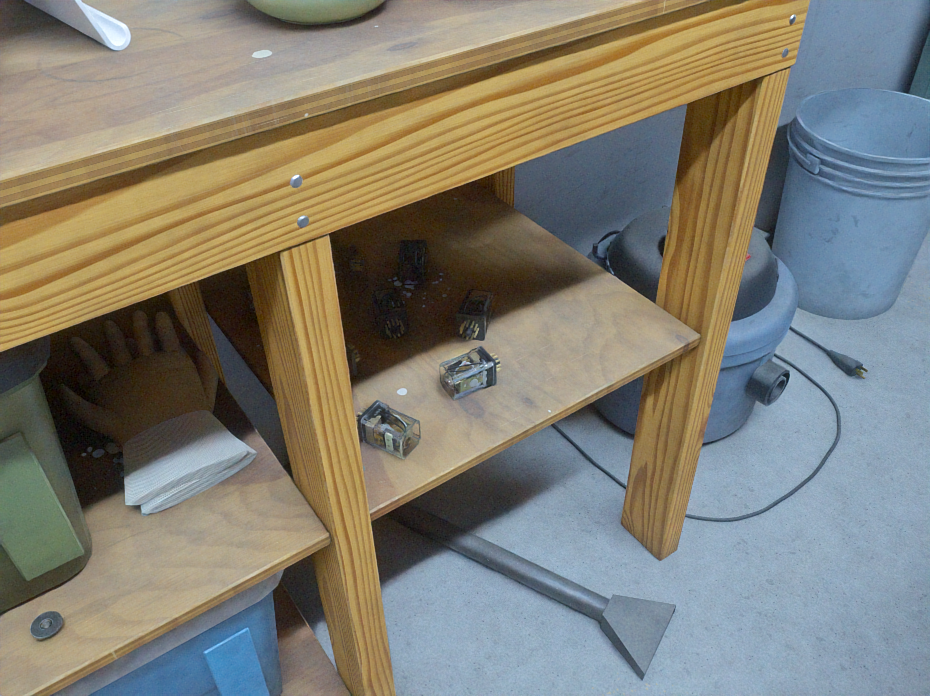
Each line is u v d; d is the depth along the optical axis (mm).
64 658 683
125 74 529
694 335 983
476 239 1151
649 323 1002
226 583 735
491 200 1231
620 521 1317
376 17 601
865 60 1805
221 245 534
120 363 886
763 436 1451
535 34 581
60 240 472
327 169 550
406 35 572
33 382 607
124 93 507
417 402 905
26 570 693
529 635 1169
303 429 706
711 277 935
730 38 715
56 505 670
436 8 614
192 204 507
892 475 1378
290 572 1257
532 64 604
